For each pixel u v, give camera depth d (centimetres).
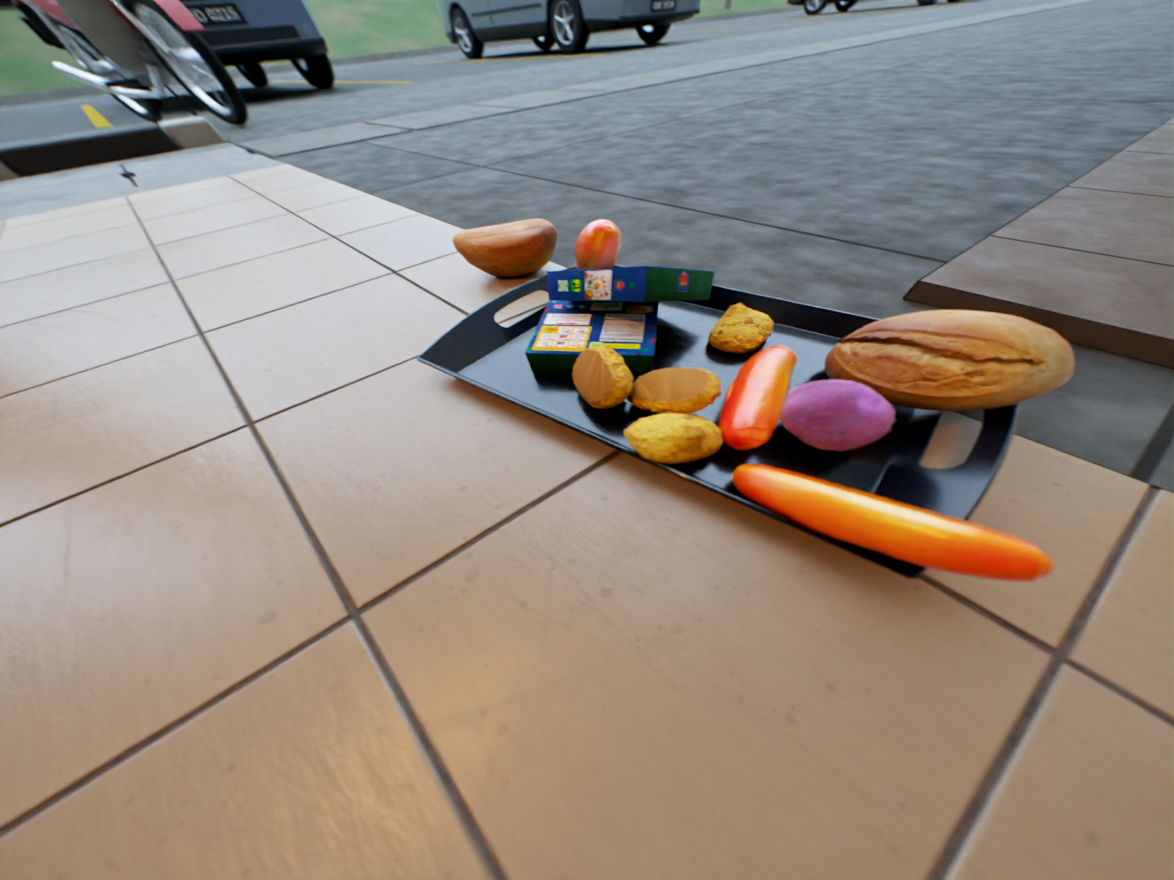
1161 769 17.1
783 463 29.6
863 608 22.5
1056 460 28.4
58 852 17.9
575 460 31.7
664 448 26.1
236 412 39.3
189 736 20.6
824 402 25.8
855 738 18.6
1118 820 16.2
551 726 19.8
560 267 57.5
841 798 17.2
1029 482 27.3
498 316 48.9
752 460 30.0
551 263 58.7
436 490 30.7
